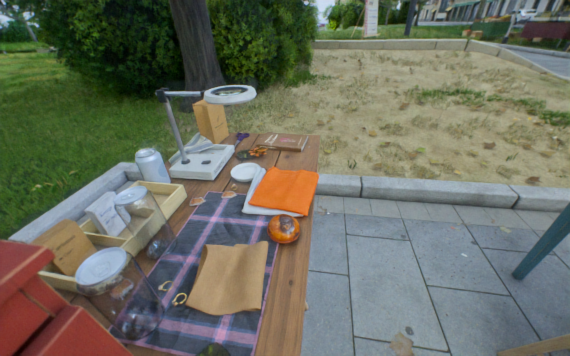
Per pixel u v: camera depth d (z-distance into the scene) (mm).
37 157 2399
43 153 2466
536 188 1654
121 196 432
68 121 3078
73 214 1699
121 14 2965
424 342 997
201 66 2910
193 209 620
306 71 4190
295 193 623
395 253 1380
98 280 285
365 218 1633
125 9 2987
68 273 453
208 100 568
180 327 374
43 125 2922
